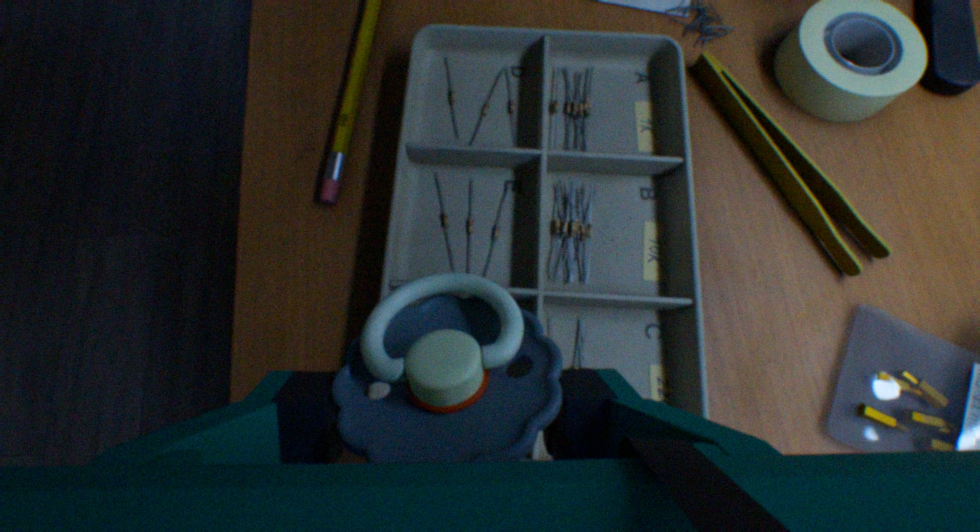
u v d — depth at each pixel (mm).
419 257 196
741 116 208
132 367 945
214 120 1105
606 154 192
